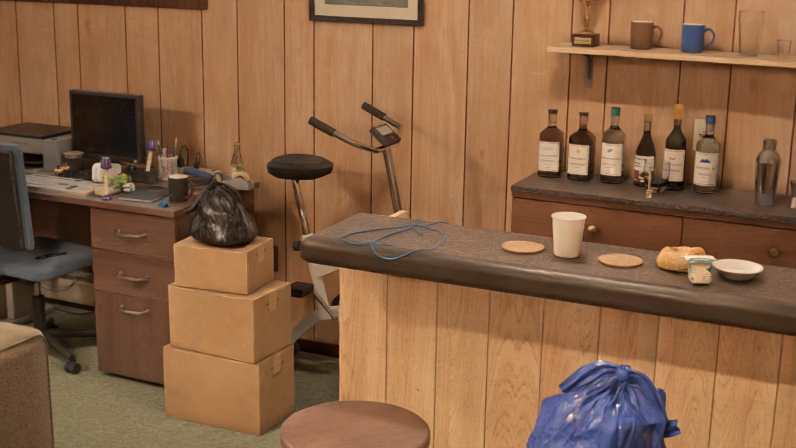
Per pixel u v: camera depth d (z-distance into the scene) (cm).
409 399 293.3
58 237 522.5
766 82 398.9
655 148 420.7
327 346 499.3
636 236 395.5
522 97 438.2
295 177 441.9
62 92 532.9
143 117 482.5
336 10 462.9
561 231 262.9
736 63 382.5
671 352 261.0
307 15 469.7
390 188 434.8
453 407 288.3
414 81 455.8
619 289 243.5
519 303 274.5
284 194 493.0
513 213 413.1
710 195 399.4
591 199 397.8
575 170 418.0
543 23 428.4
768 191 382.8
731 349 254.9
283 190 492.8
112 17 511.5
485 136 448.1
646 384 222.0
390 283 288.3
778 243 375.5
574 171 418.2
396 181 434.6
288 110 483.2
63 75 530.4
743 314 233.4
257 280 418.6
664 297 239.5
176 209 438.6
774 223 374.1
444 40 446.7
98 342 468.2
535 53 432.3
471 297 279.5
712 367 257.7
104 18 513.5
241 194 478.7
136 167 513.5
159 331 453.2
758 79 399.9
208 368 422.7
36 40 532.9
